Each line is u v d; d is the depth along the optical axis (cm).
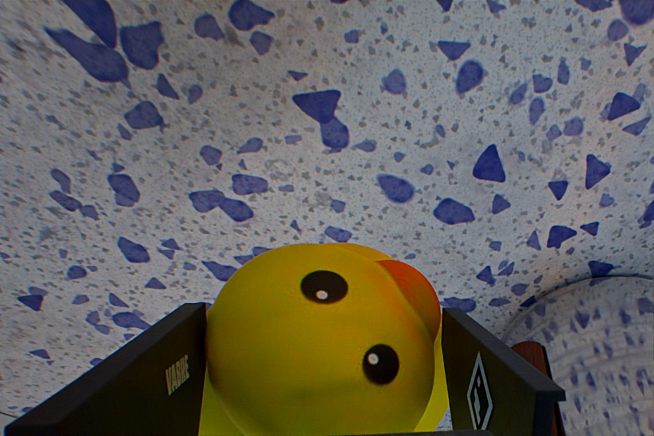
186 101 26.4
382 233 34.3
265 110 27.4
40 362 39.2
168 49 24.6
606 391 32.7
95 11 23.4
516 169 32.0
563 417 33.2
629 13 26.0
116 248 32.5
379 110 28.2
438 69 26.9
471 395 11.7
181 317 11.5
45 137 27.0
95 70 25.0
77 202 29.8
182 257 33.7
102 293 35.0
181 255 33.6
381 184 31.6
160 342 9.7
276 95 26.9
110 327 37.5
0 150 27.4
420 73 27.0
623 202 34.9
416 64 26.6
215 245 33.4
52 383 41.1
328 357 11.8
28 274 33.1
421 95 27.8
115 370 7.8
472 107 28.7
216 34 24.4
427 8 24.7
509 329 41.5
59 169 28.3
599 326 36.0
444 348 14.6
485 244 36.0
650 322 36.0
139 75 25.3
